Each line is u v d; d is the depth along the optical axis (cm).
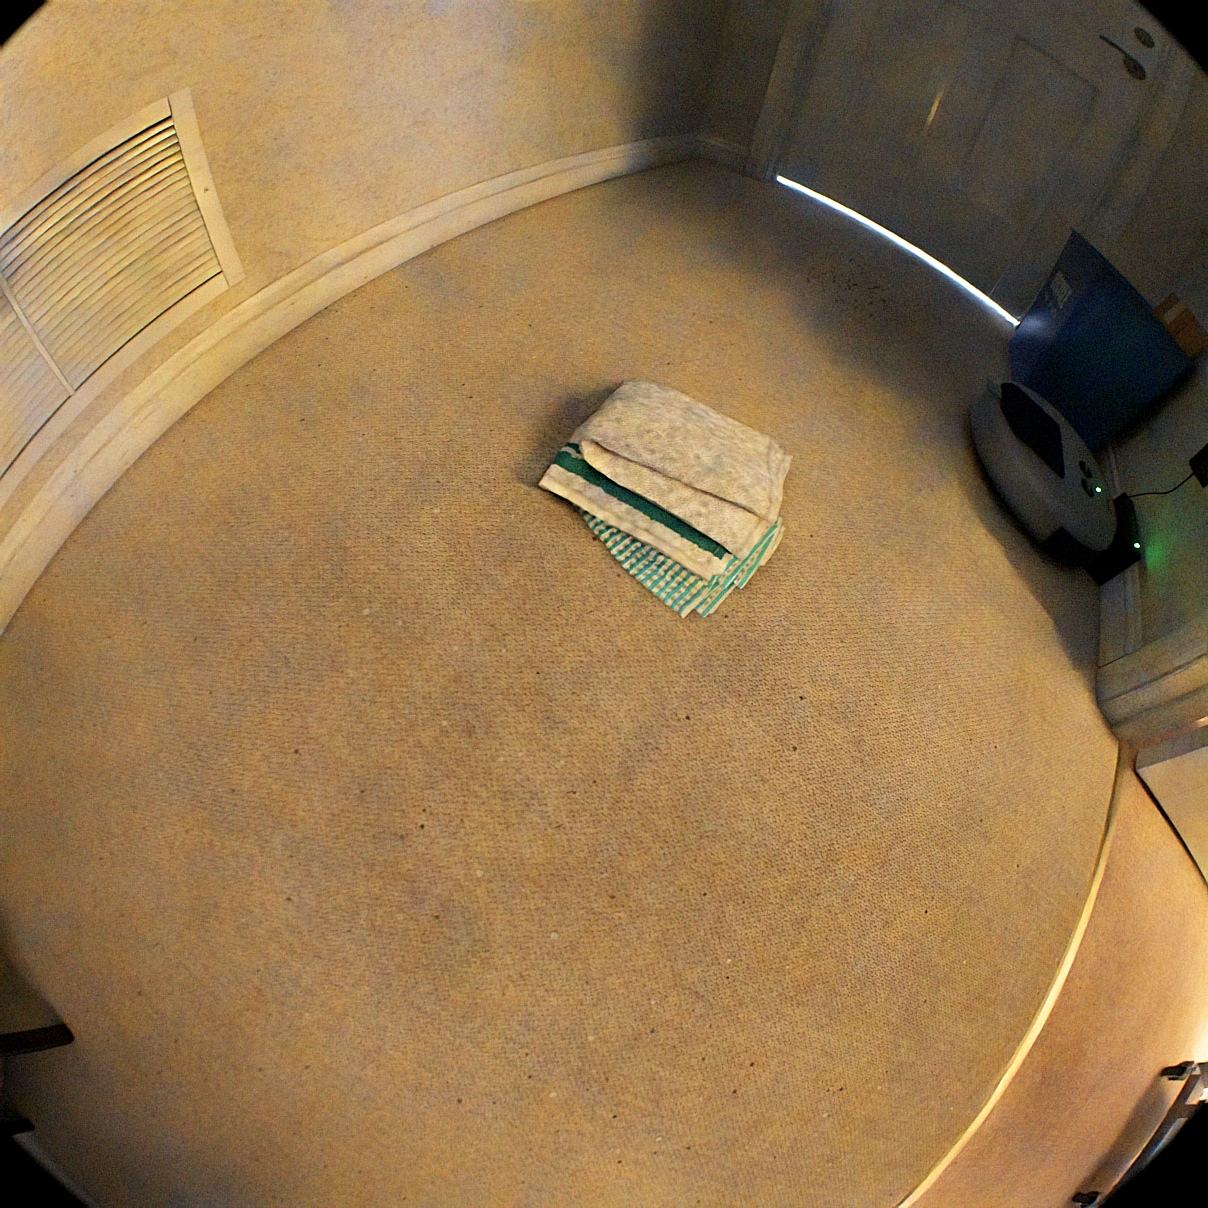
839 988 30.2
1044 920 31.6
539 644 41.8
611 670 41.4
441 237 68.6
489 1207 17.7
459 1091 24.5
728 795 37.7
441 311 60.3
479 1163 20.7
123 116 15.9
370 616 41.3
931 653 44.9
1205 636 26.0
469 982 29.3
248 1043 22.7
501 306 61.5
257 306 50.5
